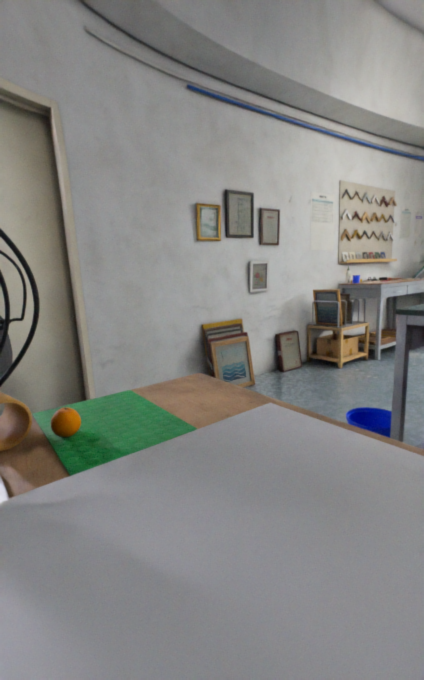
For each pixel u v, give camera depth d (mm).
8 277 2218
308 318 3899
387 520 263
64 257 2400
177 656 182
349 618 196
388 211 4571
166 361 2876
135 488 318
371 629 193
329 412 2531
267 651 182
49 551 250
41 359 2398
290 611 198
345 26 3155
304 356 3946
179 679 176
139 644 188
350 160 3975
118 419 671
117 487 321
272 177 3305
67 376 2516
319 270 3901
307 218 3671
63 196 2290
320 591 209
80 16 2242
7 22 2064
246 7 2557
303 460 351
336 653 183
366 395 2831
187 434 422
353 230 4164
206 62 2615
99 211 2404
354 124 3822
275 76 2833
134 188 2529
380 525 258
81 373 2573
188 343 2983
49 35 2157
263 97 3118
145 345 2743
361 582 214
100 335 2521
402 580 218
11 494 453
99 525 272
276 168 3321
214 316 3112
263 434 412
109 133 2376
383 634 192
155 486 320
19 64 2081
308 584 213
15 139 2159
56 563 239
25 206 2223
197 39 2415
